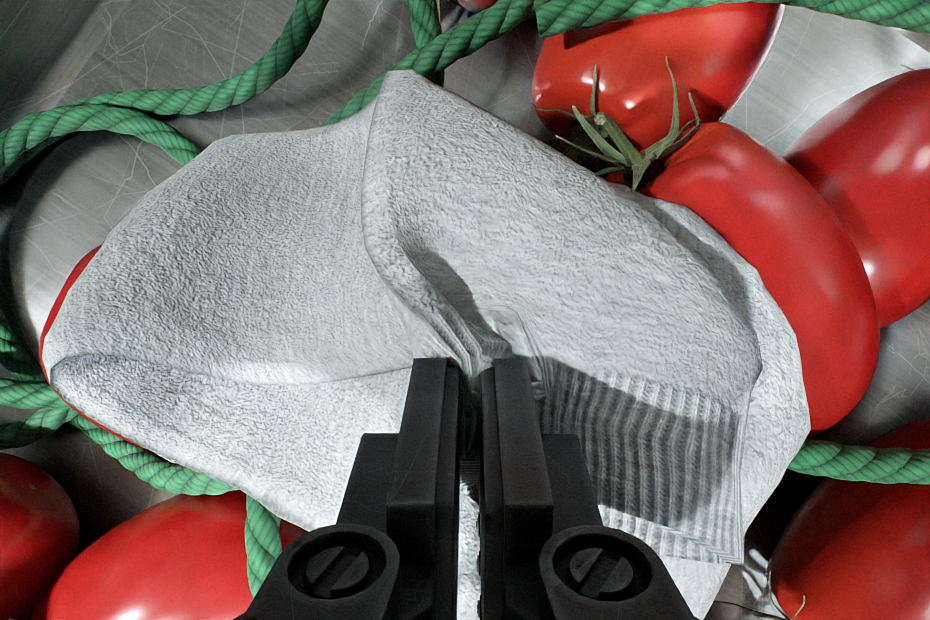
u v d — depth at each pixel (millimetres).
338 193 154
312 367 129
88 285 128
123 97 197
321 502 123
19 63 193
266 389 137
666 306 104
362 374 127
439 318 103
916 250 154
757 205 123
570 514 80
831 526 169
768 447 112
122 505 201
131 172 204
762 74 207
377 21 207
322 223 148
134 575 152
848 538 164
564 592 61
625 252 107
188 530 157
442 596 75
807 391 131
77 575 158
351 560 67
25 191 204
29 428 187
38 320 203
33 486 178
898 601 154
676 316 104
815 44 208
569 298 107
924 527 153
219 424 133
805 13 208
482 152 113
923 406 205
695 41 154
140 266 132
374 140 116
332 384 132
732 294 116
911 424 174
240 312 135
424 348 108
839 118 171
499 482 75
